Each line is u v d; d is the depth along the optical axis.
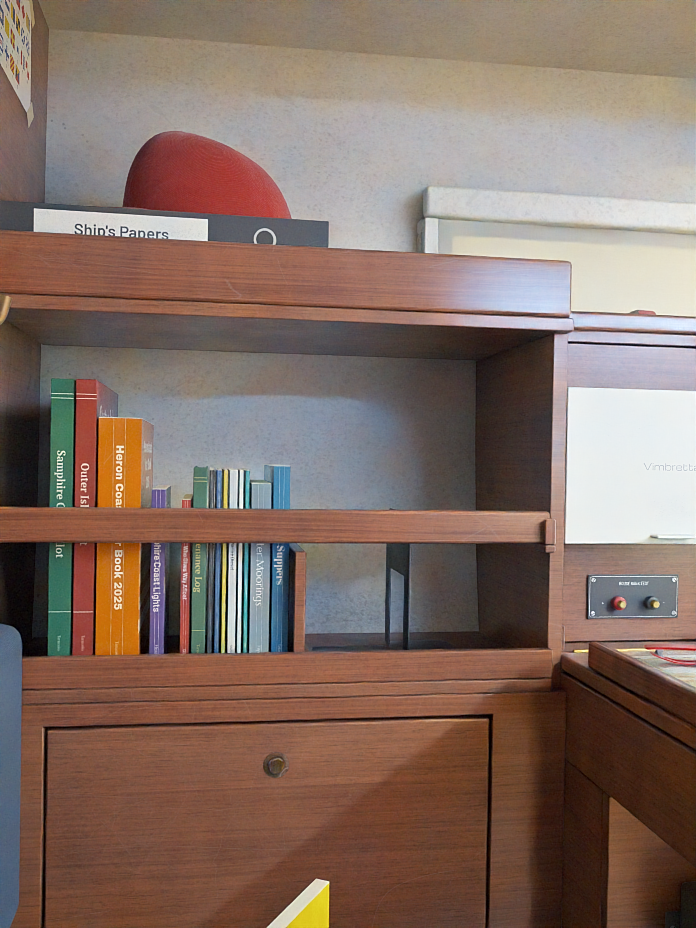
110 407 0.998
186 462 1.140
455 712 0.902
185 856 0.862
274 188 0.955
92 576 0.877
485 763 0.907
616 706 0.812
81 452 0.874
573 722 0.903
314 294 0.874
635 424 0.964
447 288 0.895
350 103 1.198
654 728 0.744
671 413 0.971
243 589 0.909
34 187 1.058
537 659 0.914
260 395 1.158
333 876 0.884
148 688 0.855
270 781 0.873
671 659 0.897
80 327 0.948
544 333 0.932
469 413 1.204
